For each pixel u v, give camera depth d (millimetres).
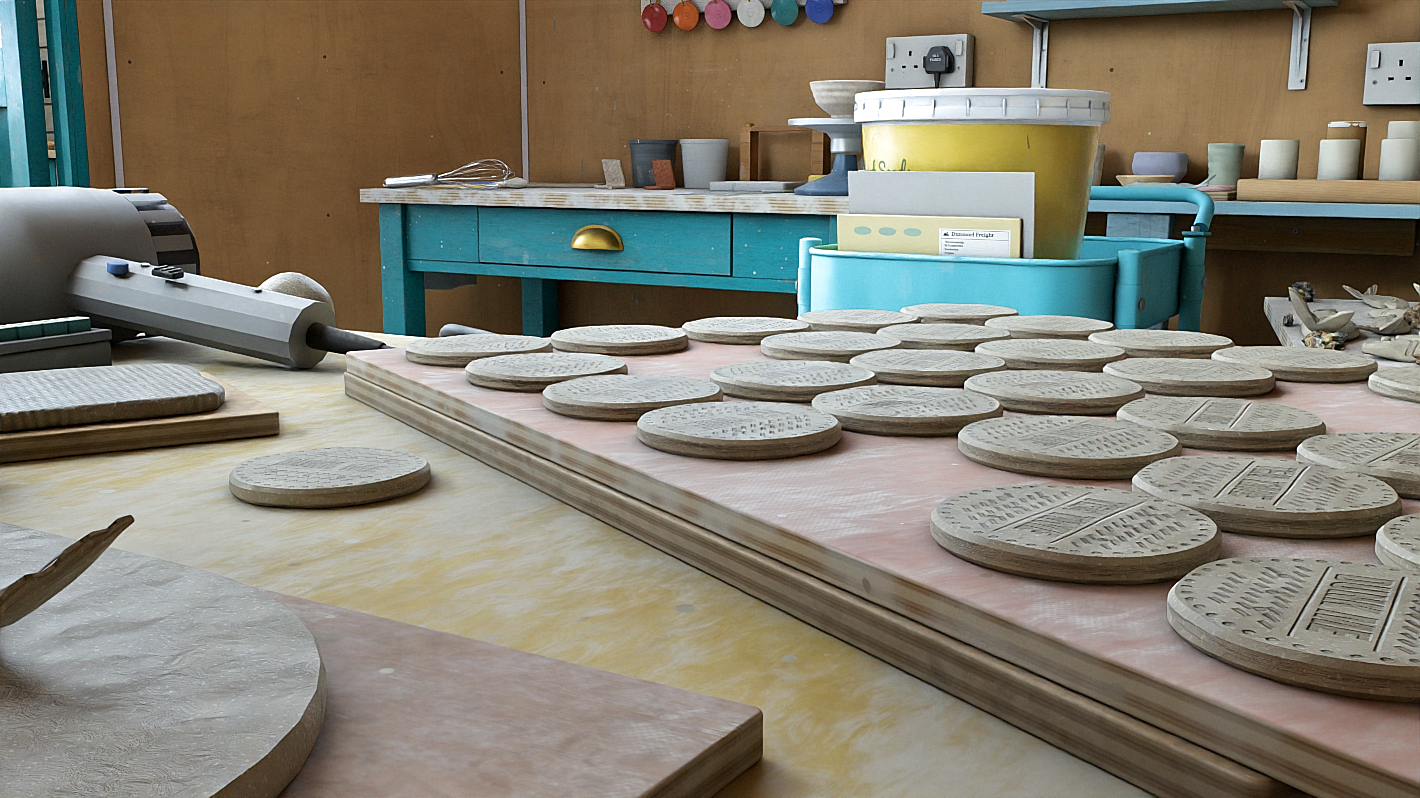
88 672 229
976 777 230
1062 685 242
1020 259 1334
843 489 349
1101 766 232
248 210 2732
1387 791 189
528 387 491
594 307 2805
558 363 520
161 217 740
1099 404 451
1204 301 2178
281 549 362
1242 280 2144
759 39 2518
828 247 1537
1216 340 598
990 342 588
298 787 205
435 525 386
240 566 346
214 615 258
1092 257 1743
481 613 311
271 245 2754
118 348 741
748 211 2016
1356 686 213
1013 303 1346
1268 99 2085
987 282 1357
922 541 301
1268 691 217
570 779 208
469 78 2790
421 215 2390
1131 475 361
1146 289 1481
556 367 511
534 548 364
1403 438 386
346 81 2734
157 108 2659
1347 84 2026
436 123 2790
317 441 500
